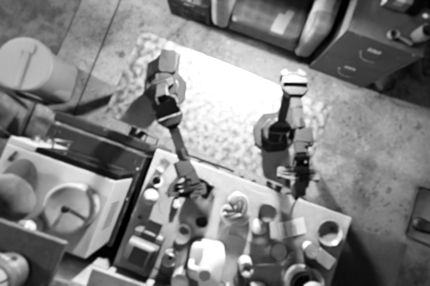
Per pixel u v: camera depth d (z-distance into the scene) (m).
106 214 1.259
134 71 1.532
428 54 2.418
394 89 2.450
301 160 1.053
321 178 2.373
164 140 2.342
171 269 1.406
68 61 2.353
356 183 2.382
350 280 2.321
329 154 2.389
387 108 2.436
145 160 1.518
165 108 1.135
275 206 1.444
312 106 1.559
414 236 2.368
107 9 2.395
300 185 1.021
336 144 2.397
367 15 1.735
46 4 2.374
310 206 1.454
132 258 1.275
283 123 1.366
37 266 0.850
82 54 2.362
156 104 1.119
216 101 1.540
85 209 1.127
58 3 2.379
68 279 1.194
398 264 2.346
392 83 2.432
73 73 2.286
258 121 1.532
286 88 1.129
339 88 2.431
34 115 2.313
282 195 1.452
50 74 1.957
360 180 2.385
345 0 2.010
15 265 0.800
